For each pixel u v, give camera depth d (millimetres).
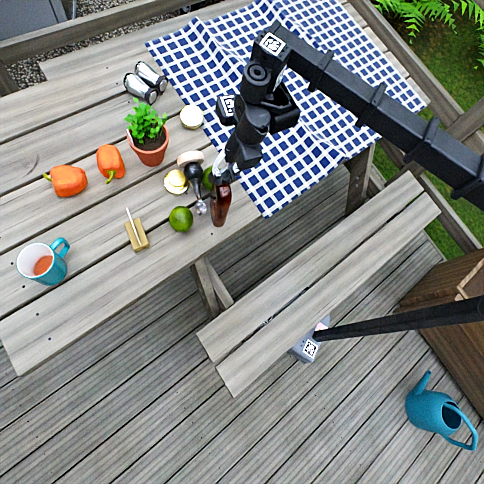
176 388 1446
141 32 1483
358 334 1116
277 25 479
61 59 1349
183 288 1594
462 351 1538
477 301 654
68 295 796
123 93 1023
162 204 923
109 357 1430
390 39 1526
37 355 743
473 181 463
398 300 1820
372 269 1335
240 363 1109
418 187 1530
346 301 1752
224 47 1145
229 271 1670
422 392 1570
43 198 859
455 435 1640
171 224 858
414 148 478
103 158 852
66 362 1390
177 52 1107
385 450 1546
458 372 1631
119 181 918
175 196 940
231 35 1185
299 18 1292
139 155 892
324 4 1353
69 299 794
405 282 1867
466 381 1614
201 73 1099
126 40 1450
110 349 1441
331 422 1536
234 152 586
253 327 1158
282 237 1796
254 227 1780
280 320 1186
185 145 1001
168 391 1435
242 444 1429
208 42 1116
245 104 494
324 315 1228
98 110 977
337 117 1164
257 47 449
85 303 799
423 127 473
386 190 1484
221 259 1682
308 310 1221
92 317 792
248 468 1404
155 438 1368
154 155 874
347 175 2029
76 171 832
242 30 1205
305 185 1041
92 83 1003
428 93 1498
